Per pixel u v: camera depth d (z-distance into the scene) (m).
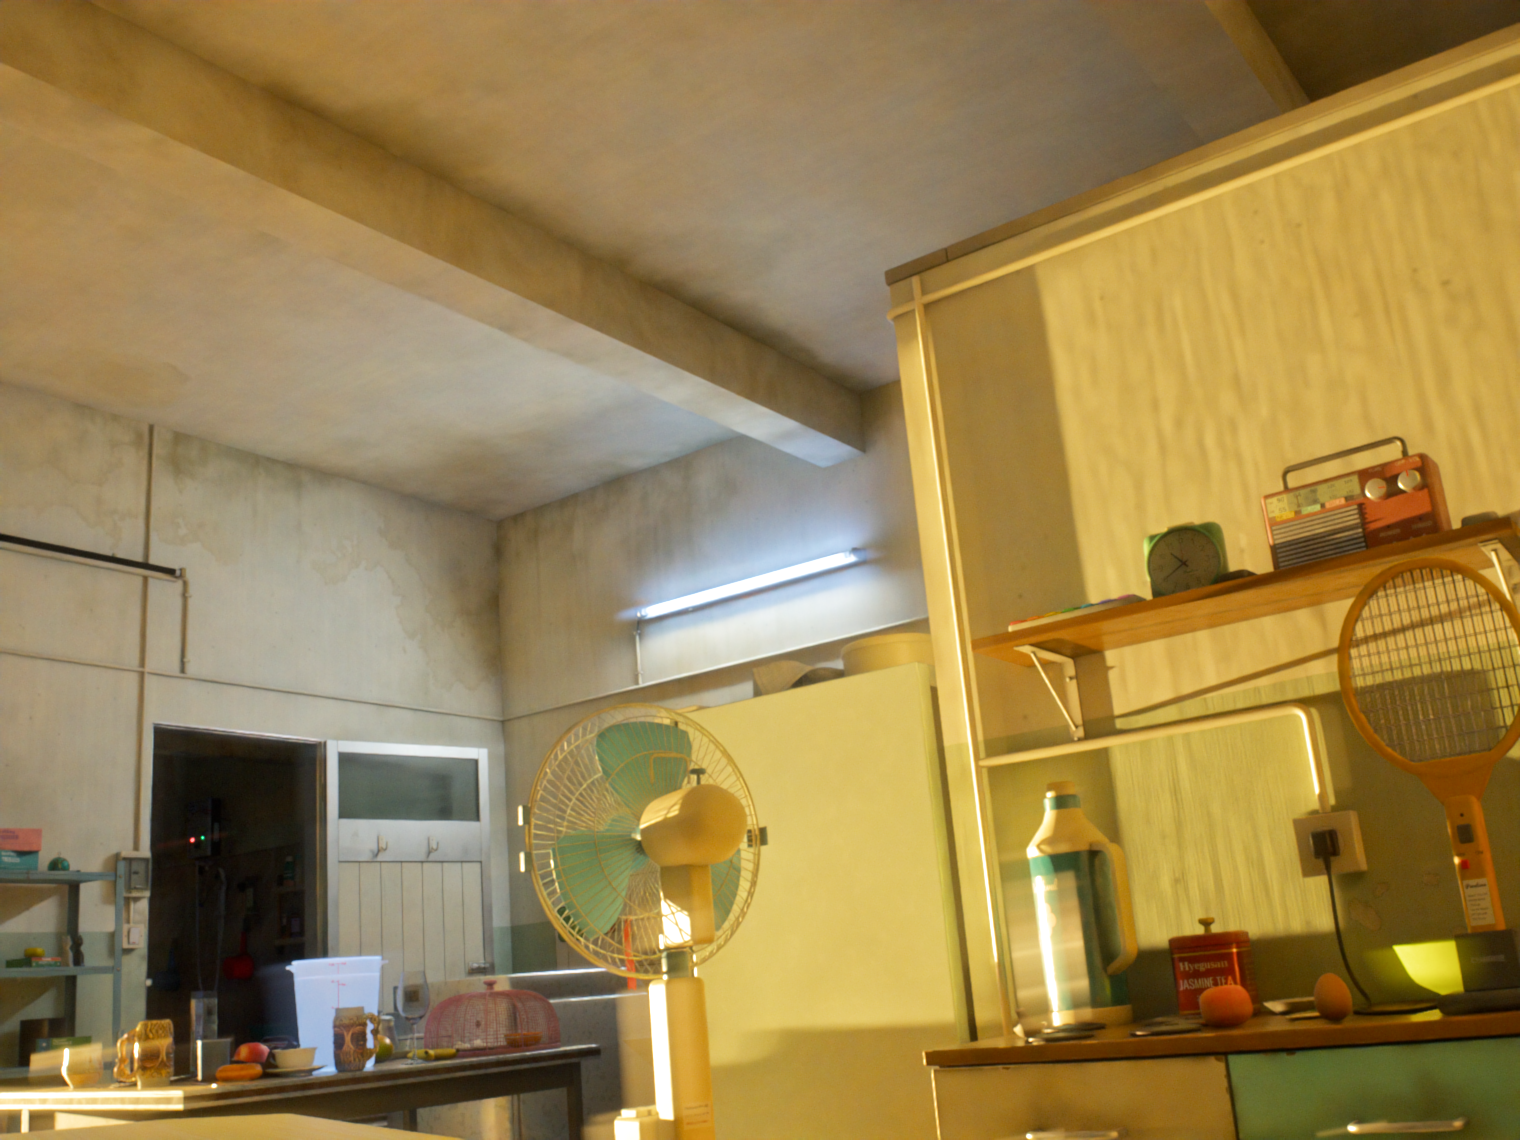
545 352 5.538
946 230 4.870
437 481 6.791
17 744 5.101
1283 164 2.202
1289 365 2.157
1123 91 4.150
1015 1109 1.747
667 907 2.167
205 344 5.223
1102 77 4.076
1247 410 2.184
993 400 2.457
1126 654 2.232
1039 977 2.220
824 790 2.544
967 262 2.539
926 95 4.099
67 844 5.167
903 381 2.576
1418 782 1.943
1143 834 2.163
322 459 6.403
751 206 4.618
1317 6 3.821
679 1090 2.084
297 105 3.894
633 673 6.668
